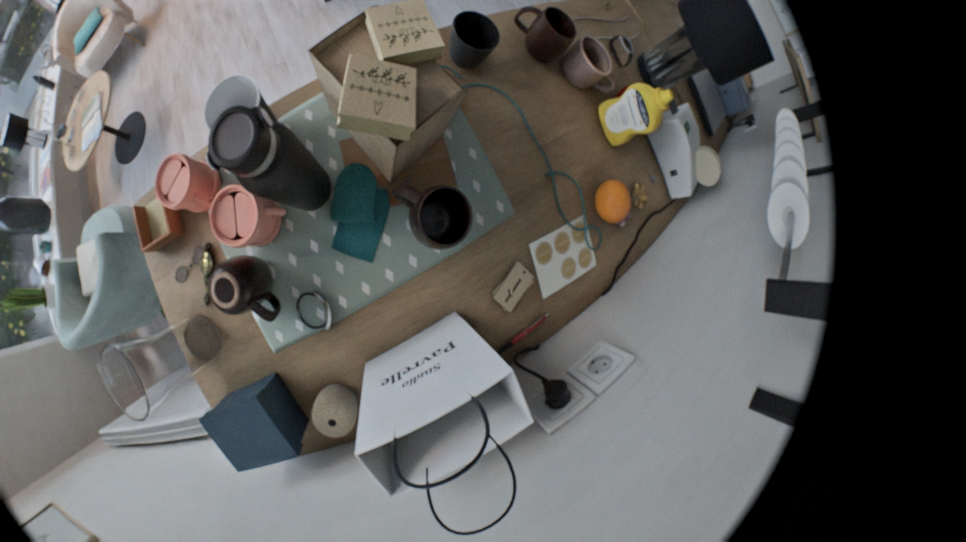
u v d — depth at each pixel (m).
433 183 0.447
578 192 0.450
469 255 0.447
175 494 0.336
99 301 0.687
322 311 0.445
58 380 0.641
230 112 0.187
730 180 0.315
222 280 0.346
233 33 1.395
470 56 0.397
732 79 0.184
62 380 0.670
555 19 0.390
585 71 0.398
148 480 0.384
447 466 0.229
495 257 0.447
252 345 0.443
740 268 0.167
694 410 0.114
